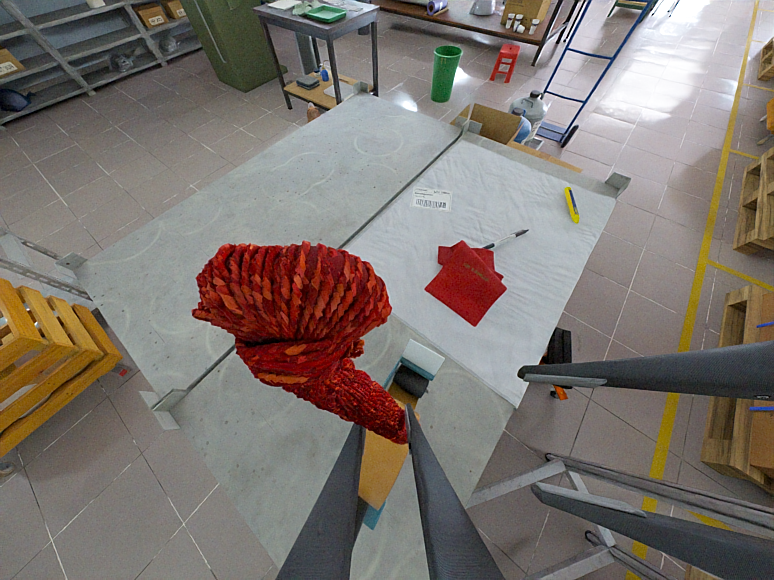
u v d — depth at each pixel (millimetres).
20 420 1170
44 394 1113
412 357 358
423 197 599
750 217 1805
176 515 1097
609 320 1475
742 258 1657
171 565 1019
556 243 521
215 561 1021
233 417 379
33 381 1257
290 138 742
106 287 502
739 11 3867
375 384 138
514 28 3058
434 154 683
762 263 1634
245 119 2714
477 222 556
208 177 2244
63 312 1263
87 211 2074
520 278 483
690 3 4103
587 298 1549
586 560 896
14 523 1099
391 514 319
